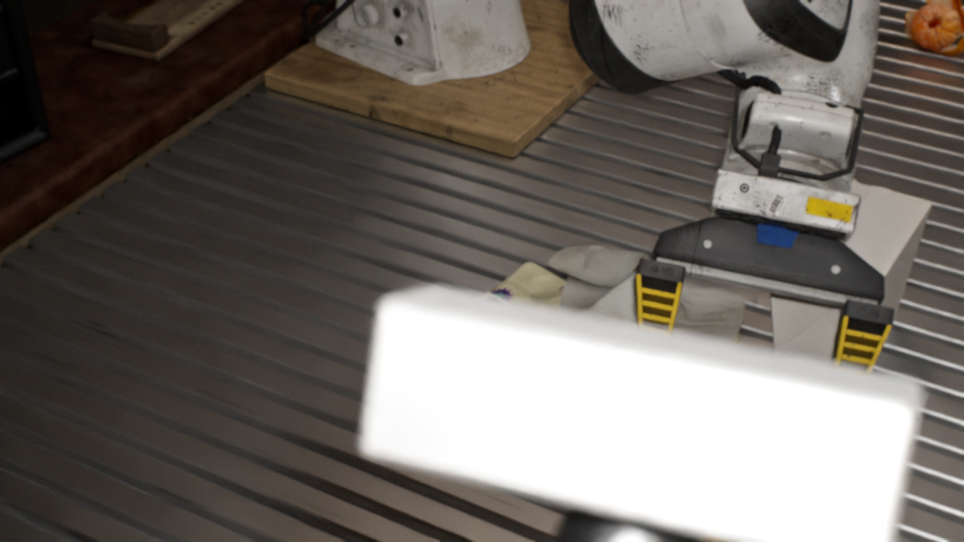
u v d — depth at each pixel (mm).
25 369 1161
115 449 1084
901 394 241
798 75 1012
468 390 256
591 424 249
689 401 244
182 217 1334
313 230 1311
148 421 1108
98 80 2352
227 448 1093
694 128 1452
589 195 1348
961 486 1039
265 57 2467
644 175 1374
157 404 1124
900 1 1658
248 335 1190
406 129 1453
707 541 932
